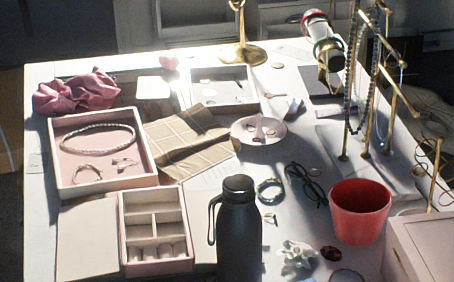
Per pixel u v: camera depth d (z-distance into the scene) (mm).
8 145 3136
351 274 1392
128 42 3873
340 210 1395
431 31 3878
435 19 3813
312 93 1873
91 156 1685
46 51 4002
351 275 1390
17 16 4342
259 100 1824
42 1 4500
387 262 1339
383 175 1598
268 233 1484
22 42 4086
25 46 4049
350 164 1630
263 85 1933
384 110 1833
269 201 1562
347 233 1428
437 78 3736
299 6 3494
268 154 1694
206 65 2019
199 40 3592
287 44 2109
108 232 1461
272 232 1486
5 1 4506
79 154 1692
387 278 1349
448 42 3907
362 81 1944
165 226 1498
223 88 1912
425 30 3842
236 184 1215
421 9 3766
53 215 1534
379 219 1406
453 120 3347
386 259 1343
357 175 1598
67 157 1683
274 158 1682
